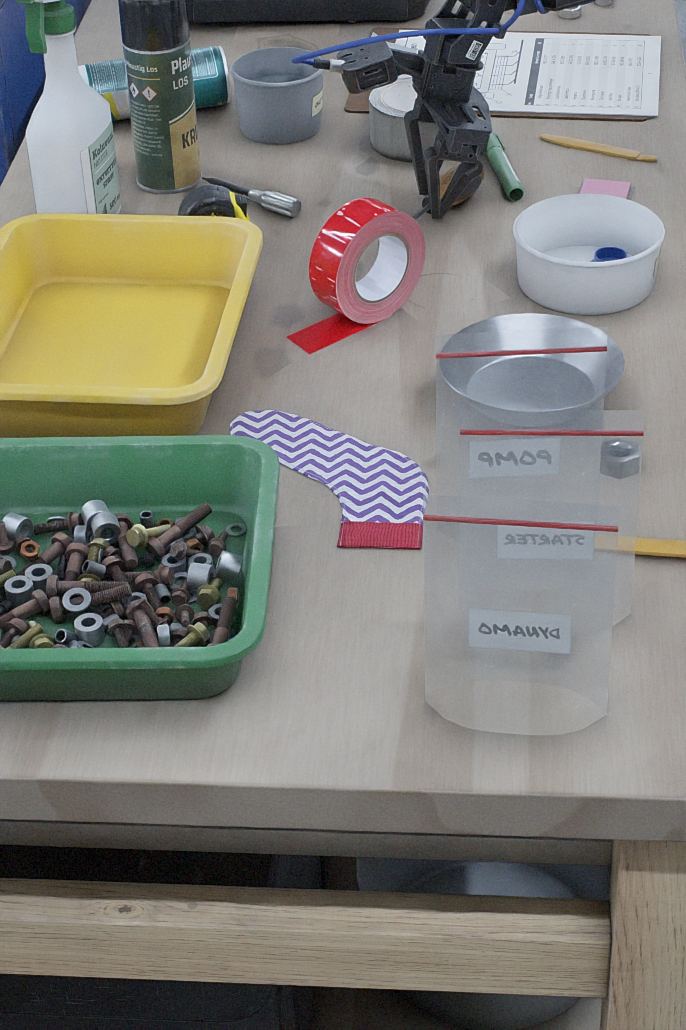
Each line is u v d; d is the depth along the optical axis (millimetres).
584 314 1666
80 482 1446
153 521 1427
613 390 1569
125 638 1315
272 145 1966
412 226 1645
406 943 1335
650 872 1259
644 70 2074
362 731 1249
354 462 1494
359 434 1530
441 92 1744
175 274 1730
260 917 1346
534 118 1995
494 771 1215
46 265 1739
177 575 1380
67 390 1487
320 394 1580
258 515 1353
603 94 2028
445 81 1738
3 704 1283
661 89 2043
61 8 1700
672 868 1255
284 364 1620
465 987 1357
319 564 1395
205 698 1281
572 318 1665
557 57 2111
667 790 1196
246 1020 1516
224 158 1945
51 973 1384
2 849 1589
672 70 2082
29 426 1527
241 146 1966
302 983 1369
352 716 1261
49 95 1738
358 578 1380
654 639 1314
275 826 1233
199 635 1304
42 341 1659
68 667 1236
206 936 1347
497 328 1593
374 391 1581
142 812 1235
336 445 1514
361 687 1284
